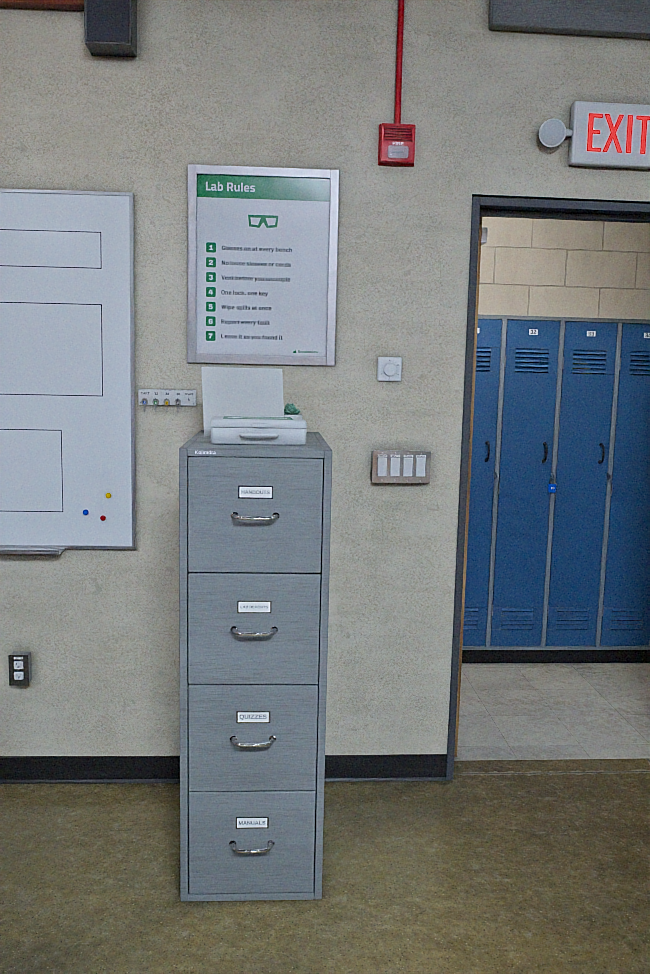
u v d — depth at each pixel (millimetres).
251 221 2799
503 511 4269
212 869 2360
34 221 2749
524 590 4335
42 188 2749
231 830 2347
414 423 2934
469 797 2995
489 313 4588
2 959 2114
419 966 2128
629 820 2857
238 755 2317
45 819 2781
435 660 3060
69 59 2699
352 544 2980
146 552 2939
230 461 2202
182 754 2307
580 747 3418
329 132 2780
